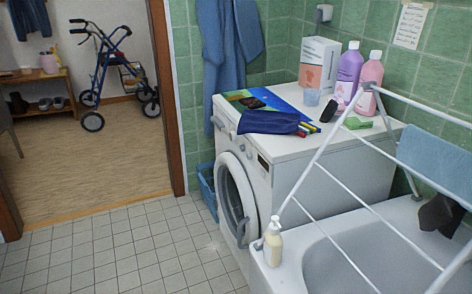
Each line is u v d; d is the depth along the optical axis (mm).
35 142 2972
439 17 1172
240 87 1968
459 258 682
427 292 707
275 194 1172
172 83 1893
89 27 3321
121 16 3378
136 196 2291
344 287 1292
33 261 1849
